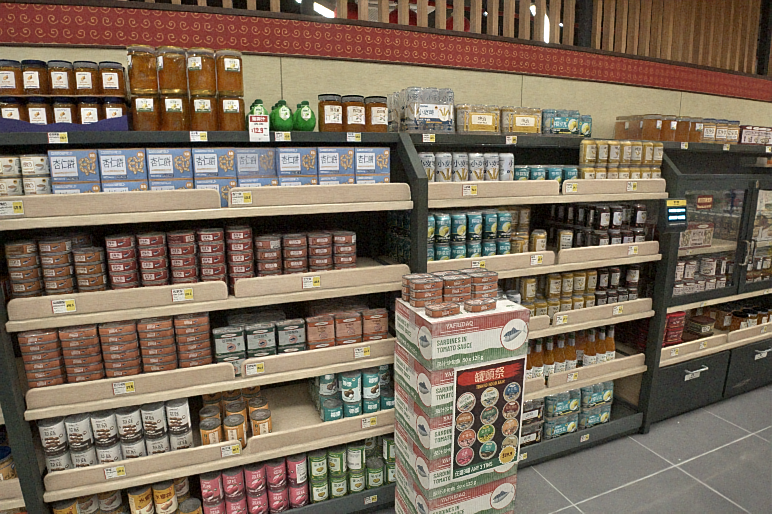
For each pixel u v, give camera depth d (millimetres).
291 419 1819
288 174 1478
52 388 1326
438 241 1734
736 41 2821
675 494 1875
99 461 1444
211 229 1494
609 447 2221
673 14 2578
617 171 1975
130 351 1406
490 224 1792
